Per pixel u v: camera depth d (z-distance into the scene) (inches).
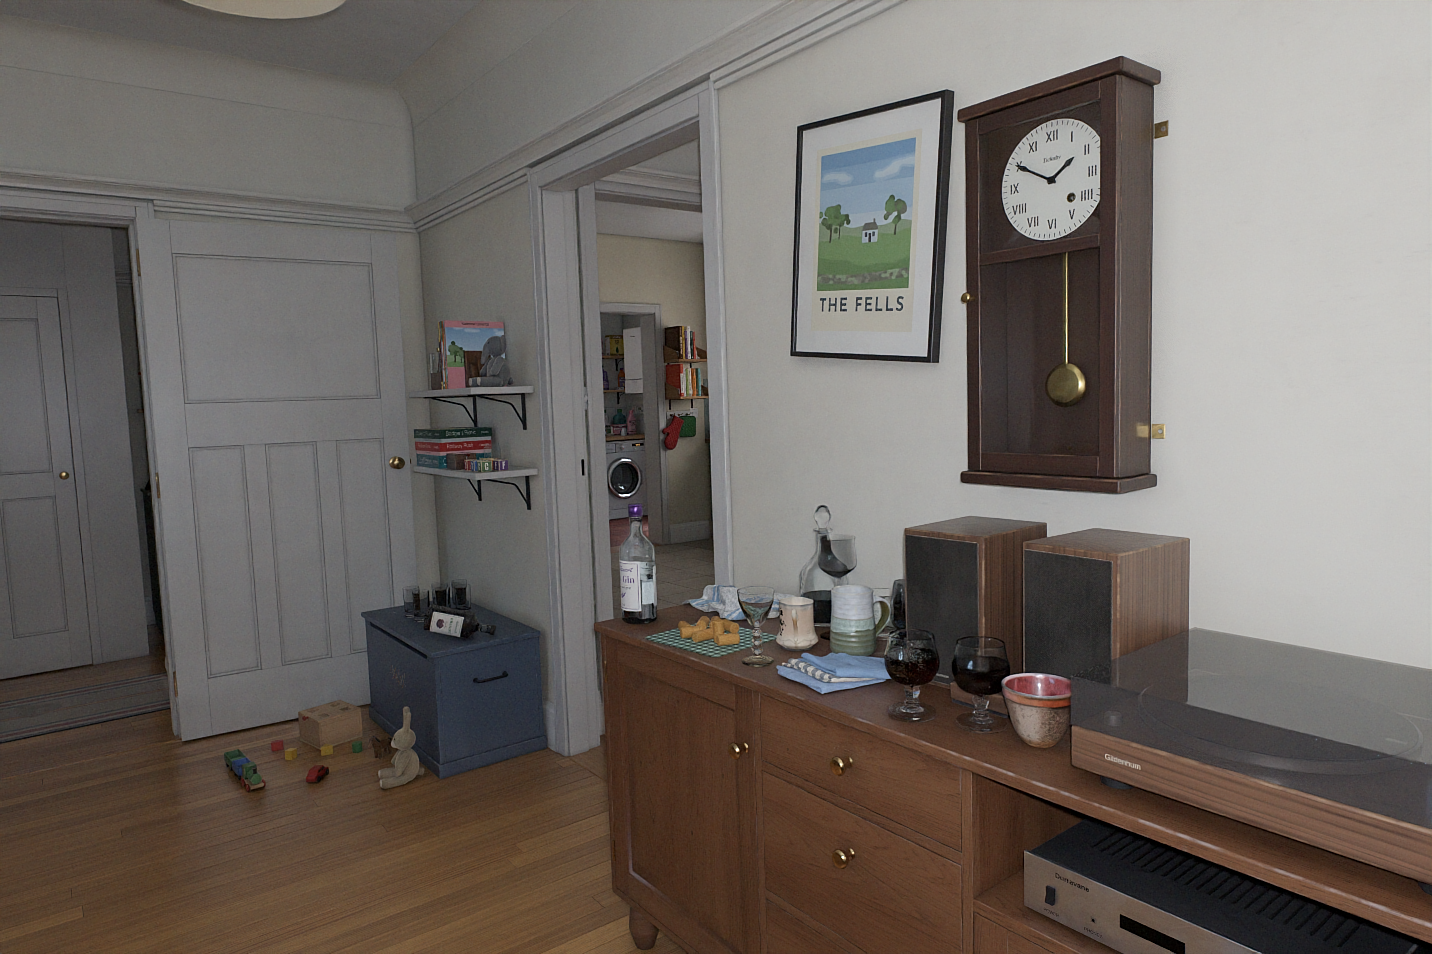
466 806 113.33
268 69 140.33
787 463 86.15
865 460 78.04
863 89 74.88
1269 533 52.85
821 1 75.47
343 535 149.33
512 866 98.27
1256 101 51.58
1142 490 58.71
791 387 84.84
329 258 145.67
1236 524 54.27
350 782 121.77
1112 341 54.86
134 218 133.29
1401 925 33.35
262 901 92.90
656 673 74.14
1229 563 54.77
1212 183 53.81
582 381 127.01
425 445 138.81
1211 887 44.24
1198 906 42.68
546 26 116.50
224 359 138.79
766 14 79.06
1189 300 55.40
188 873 99.10
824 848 59.31
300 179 146.90
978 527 60.74
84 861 102.50
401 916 89.34
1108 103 53.88
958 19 67.00
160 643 199.13
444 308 152.28
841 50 76.47
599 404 133.20
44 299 175.76
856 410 78.42
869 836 55.87
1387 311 47.43
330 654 149.27
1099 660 50.64
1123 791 44.08
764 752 63.56
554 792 116.55
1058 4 60.65
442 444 134.37
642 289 300.03
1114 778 43.50
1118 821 42.02
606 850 101.08
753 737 64.44
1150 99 55.82
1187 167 54.87
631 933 82.65
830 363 80.49
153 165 134.41
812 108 79.74
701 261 314.38
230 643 141.42
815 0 75.63
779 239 84.53
